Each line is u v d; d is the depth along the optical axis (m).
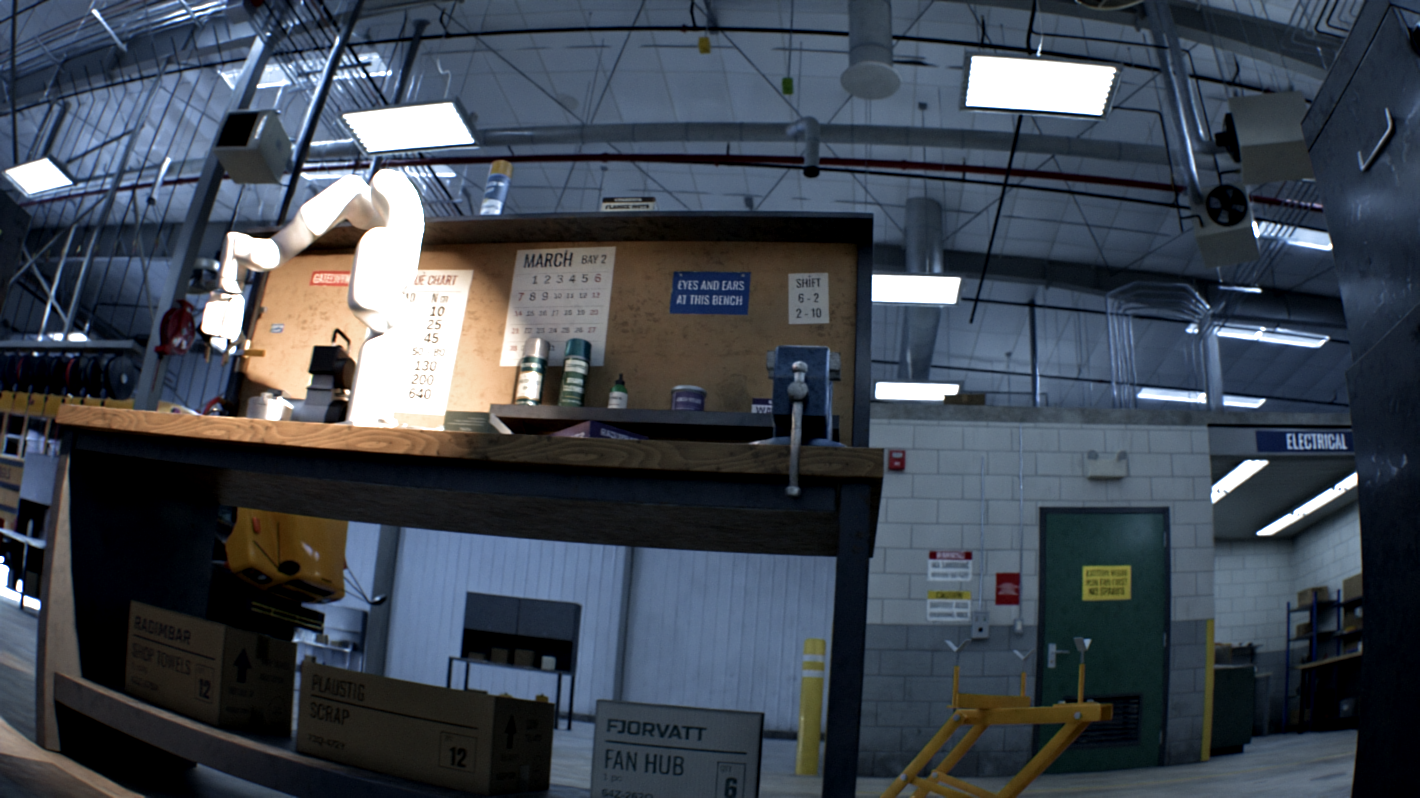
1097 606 7.077
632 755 1.615
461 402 2.426
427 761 1.620
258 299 2.564
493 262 2.564
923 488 7.593
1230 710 7.200
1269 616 11.387
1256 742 8.854
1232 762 5.924
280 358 2.540
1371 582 1.238
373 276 1.787
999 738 6.816
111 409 1.737
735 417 2.220
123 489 1.954
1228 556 11.782
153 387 8.285
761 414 2.216
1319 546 10.768
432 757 1.622
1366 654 1.213
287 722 1.951
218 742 1.508
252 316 2.543
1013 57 6.484
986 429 7.706
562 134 10.483
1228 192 7.874
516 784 1.715
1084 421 7.634
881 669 7.120
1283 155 6.550
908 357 13.567
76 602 1.717
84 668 1.708
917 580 7.338
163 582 2.104
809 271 2.453
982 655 7.068
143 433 1.713
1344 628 9.473
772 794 4.793
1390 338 1.227
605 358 2.426
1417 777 0.941
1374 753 1.104
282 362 2.534
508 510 1.993
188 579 2.224
